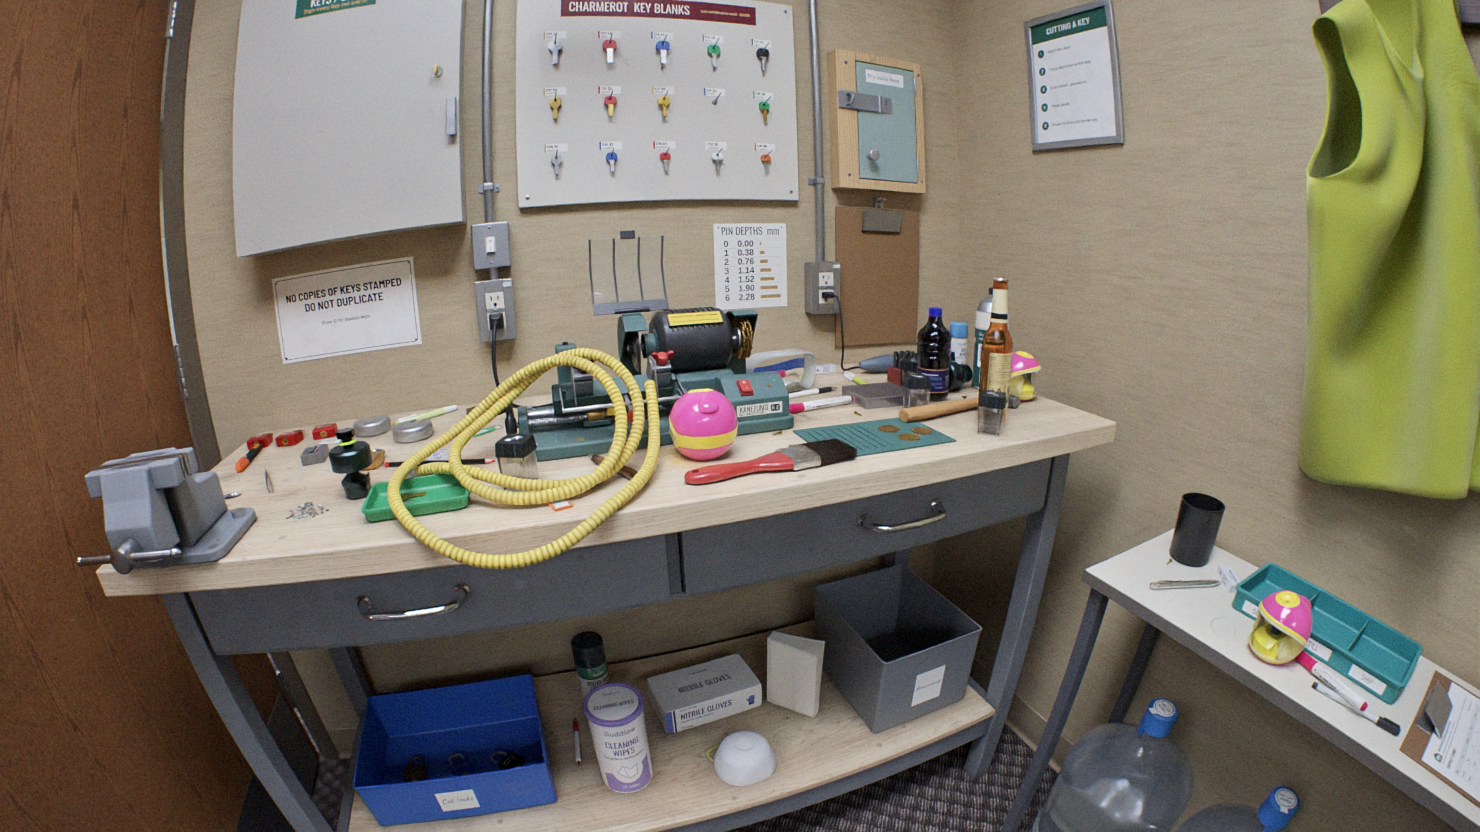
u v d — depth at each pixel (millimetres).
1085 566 1092
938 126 1255
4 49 222
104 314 593
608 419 849
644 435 808
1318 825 494
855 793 1176
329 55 740
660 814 898
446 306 1033
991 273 1271
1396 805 361
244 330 896
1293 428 634
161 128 2167
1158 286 853
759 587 1449
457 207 909
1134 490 961
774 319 1261
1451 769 216
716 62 1036
